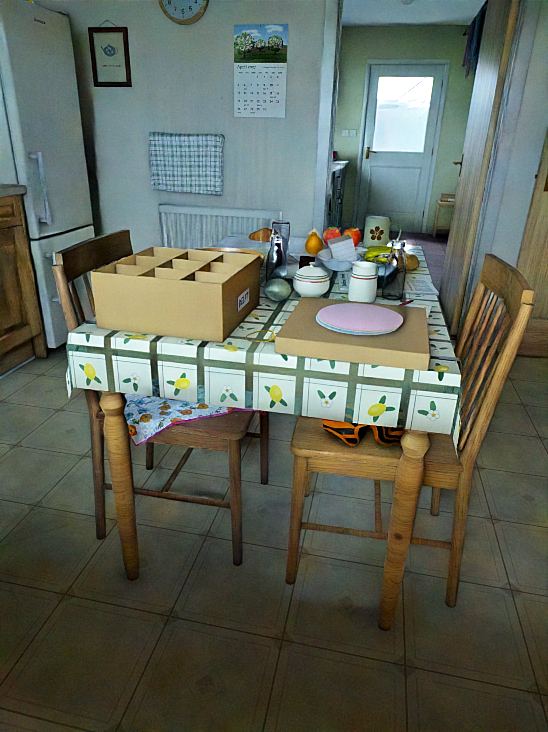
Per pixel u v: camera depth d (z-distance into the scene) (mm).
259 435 1747
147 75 2952
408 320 1114
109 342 1080
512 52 2575
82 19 2906
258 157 3005
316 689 1152
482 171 2882
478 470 1943
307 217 3084
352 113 6628
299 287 1344
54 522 1623
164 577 1432
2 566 1453
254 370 1079
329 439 1273
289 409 1042
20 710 1093
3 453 1962
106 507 1694
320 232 3088
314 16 2666
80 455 1964
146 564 1474
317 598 1381
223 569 1464
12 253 2455
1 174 2472
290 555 1378
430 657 1231
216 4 2737
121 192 3265
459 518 1244
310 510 1708
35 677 1160
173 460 1950
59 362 2754
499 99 2729
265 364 1014
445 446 1258
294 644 1253
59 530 1591
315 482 1848
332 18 2640
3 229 2372
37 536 1564
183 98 2961
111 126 3112
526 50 2524
